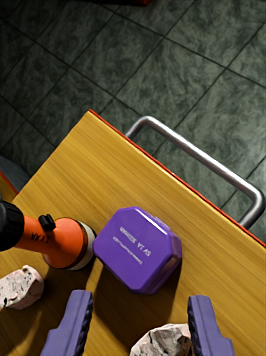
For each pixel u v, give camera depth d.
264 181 1.133
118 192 0.305
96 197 0.313
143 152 0.309
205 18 1.435
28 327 0.300
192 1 1.492
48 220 0.247
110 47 1.608
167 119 1.359
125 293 0.274
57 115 1.612
